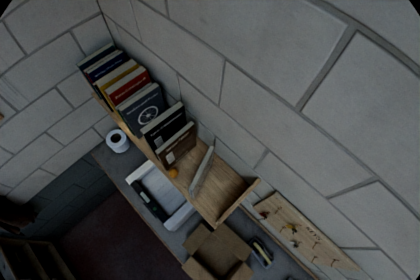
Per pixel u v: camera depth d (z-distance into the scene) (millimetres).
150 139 857
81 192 1896
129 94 958
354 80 318
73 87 1129
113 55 1000
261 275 1293
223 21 445
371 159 391
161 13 603
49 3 748
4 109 893
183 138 916
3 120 922
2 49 715
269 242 1378
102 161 1577
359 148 398
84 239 2140
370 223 518
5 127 954
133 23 784
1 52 720
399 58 247
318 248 859
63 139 1325
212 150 871
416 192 348
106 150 1615
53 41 877
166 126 877
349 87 333
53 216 1796
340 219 622
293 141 549
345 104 360
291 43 362
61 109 1163
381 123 328
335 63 325
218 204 985
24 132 1065
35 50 843
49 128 1186
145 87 946
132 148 1629
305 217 790
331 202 599
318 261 971
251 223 1427
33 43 812
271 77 456
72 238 2136
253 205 1235
